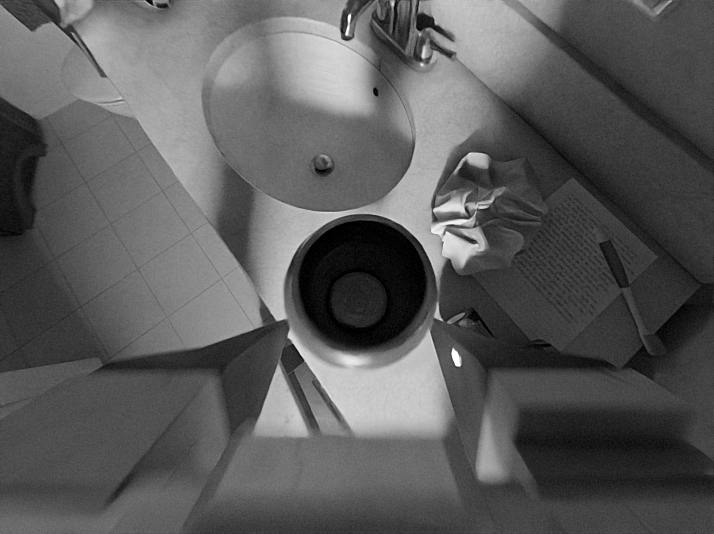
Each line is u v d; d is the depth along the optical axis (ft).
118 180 4.368
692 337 1.162
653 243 1.209
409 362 1.083
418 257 0.262
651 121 0.975
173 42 1.465
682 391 1.004
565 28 1.049
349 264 0.750
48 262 4.044
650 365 1.186
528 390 0.188
